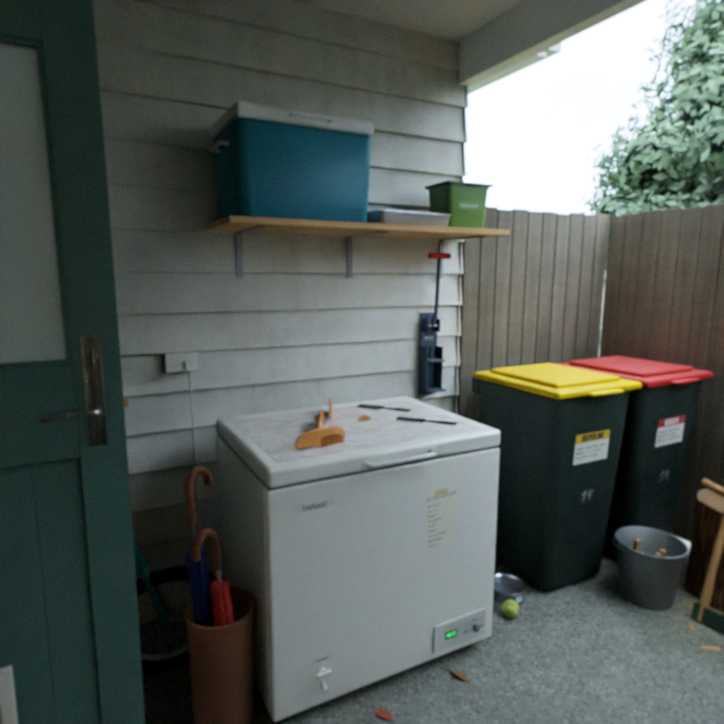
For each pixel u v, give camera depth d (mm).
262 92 2047
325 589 1634
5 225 1198
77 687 1408
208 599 1547
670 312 2744
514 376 2374
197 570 1492
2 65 1156
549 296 2885
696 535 2332
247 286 2131
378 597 1732
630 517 2516
